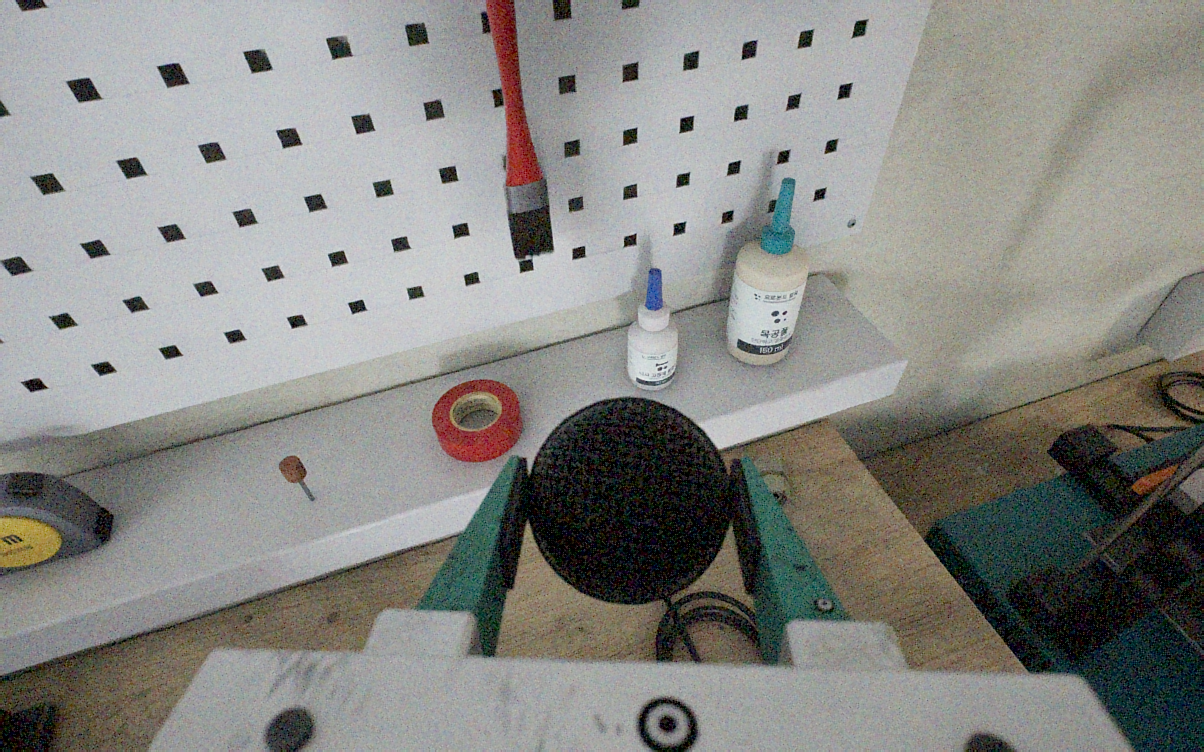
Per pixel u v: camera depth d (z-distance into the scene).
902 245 0.583
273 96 0.317
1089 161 0.587
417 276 0.415
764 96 0.406
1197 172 0.654
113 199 0.326
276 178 0.345
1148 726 0.561
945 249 0.607
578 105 0.371
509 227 0.412
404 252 0.400
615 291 0.479
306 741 0.085
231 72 0.305
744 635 0.583
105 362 0.410
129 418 0.418
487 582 0.131
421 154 0.361
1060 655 0.605
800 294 0.451
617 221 0.436
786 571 0.128
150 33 0.284
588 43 0.349
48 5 0.267
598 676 0.093
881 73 0.423
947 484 0.819
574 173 0.400
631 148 0.401
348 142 0.344
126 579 0.398
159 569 0.401
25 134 0.295
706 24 0.362
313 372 0.441
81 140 0.304
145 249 0.348
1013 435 0.866
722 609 0.580
